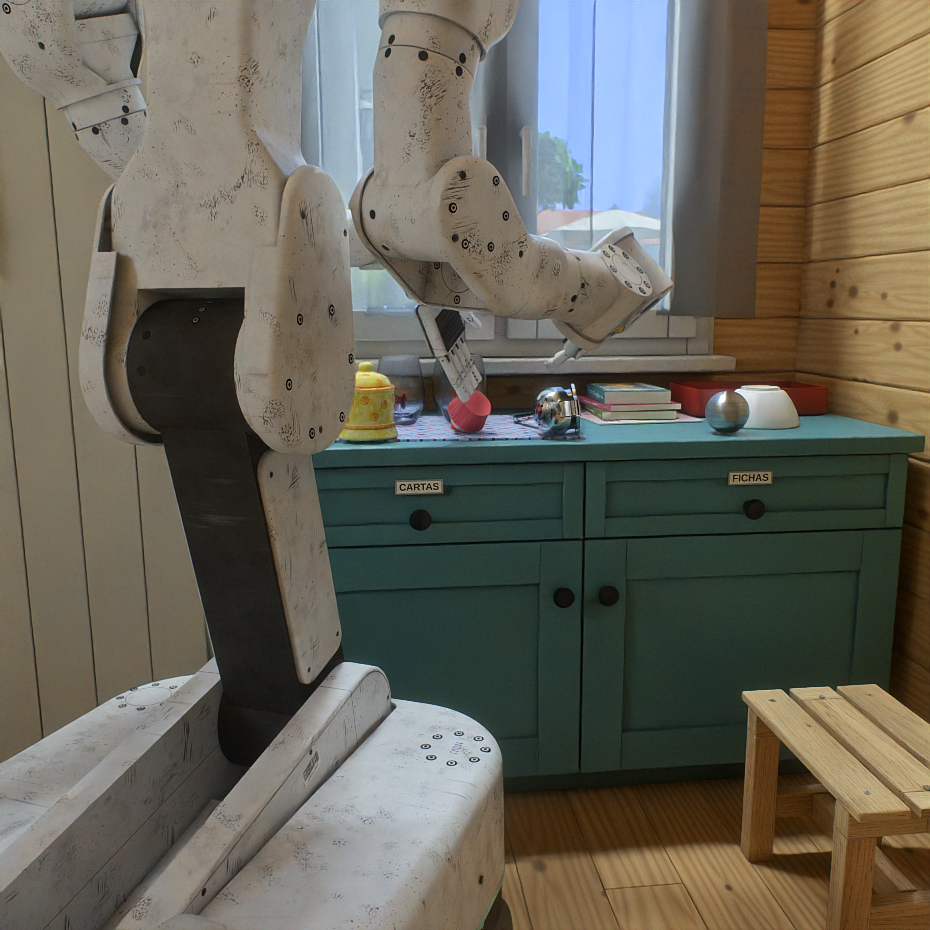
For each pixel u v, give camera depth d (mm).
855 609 1515
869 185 1639
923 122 1476
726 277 1771
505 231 777
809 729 1245
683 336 1848
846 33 1704
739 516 1454
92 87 933
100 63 934
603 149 1721
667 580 1468
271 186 771
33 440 1355
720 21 1688
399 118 734
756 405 1526
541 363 1771
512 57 1688
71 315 1328
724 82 1698
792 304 1918
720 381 1841
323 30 1619
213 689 973
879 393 1624
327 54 1631
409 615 1429
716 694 1516
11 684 1419
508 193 770
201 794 963
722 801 1533
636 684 1496
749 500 1449
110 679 1435
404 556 1403
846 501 1478
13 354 1329
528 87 1690
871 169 1631
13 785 888
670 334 1844
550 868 1353
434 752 949
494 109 1718
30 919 743
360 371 1402
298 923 687
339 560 1392
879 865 1181
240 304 809
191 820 948
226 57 779
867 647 1523
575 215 1673
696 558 1459
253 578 889
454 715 1035
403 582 1410
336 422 856
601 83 1695
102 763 859
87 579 1403
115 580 1407
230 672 957
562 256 876
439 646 1445
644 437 1436
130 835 856
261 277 763
